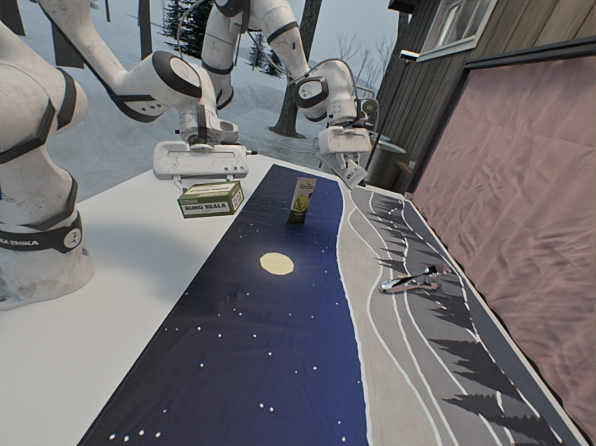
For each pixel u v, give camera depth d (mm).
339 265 843
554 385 627
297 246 875
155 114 603
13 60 381
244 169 626
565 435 532
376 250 991
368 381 523
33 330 446
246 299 621
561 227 711
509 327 783
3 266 451
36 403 366
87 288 541
